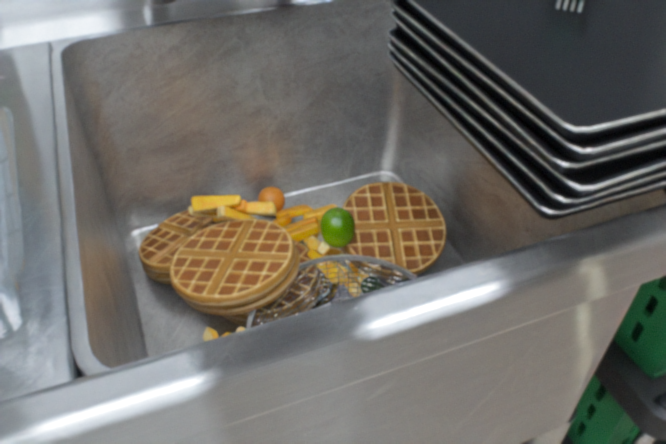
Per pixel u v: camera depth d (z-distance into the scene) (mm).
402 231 958
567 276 460
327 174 1146
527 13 671
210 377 383
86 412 363
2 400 370
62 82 734
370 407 555
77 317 457
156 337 886
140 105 921
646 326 886
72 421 359
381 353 429
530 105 510
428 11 630
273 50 947
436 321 429
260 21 909
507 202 842
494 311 450
